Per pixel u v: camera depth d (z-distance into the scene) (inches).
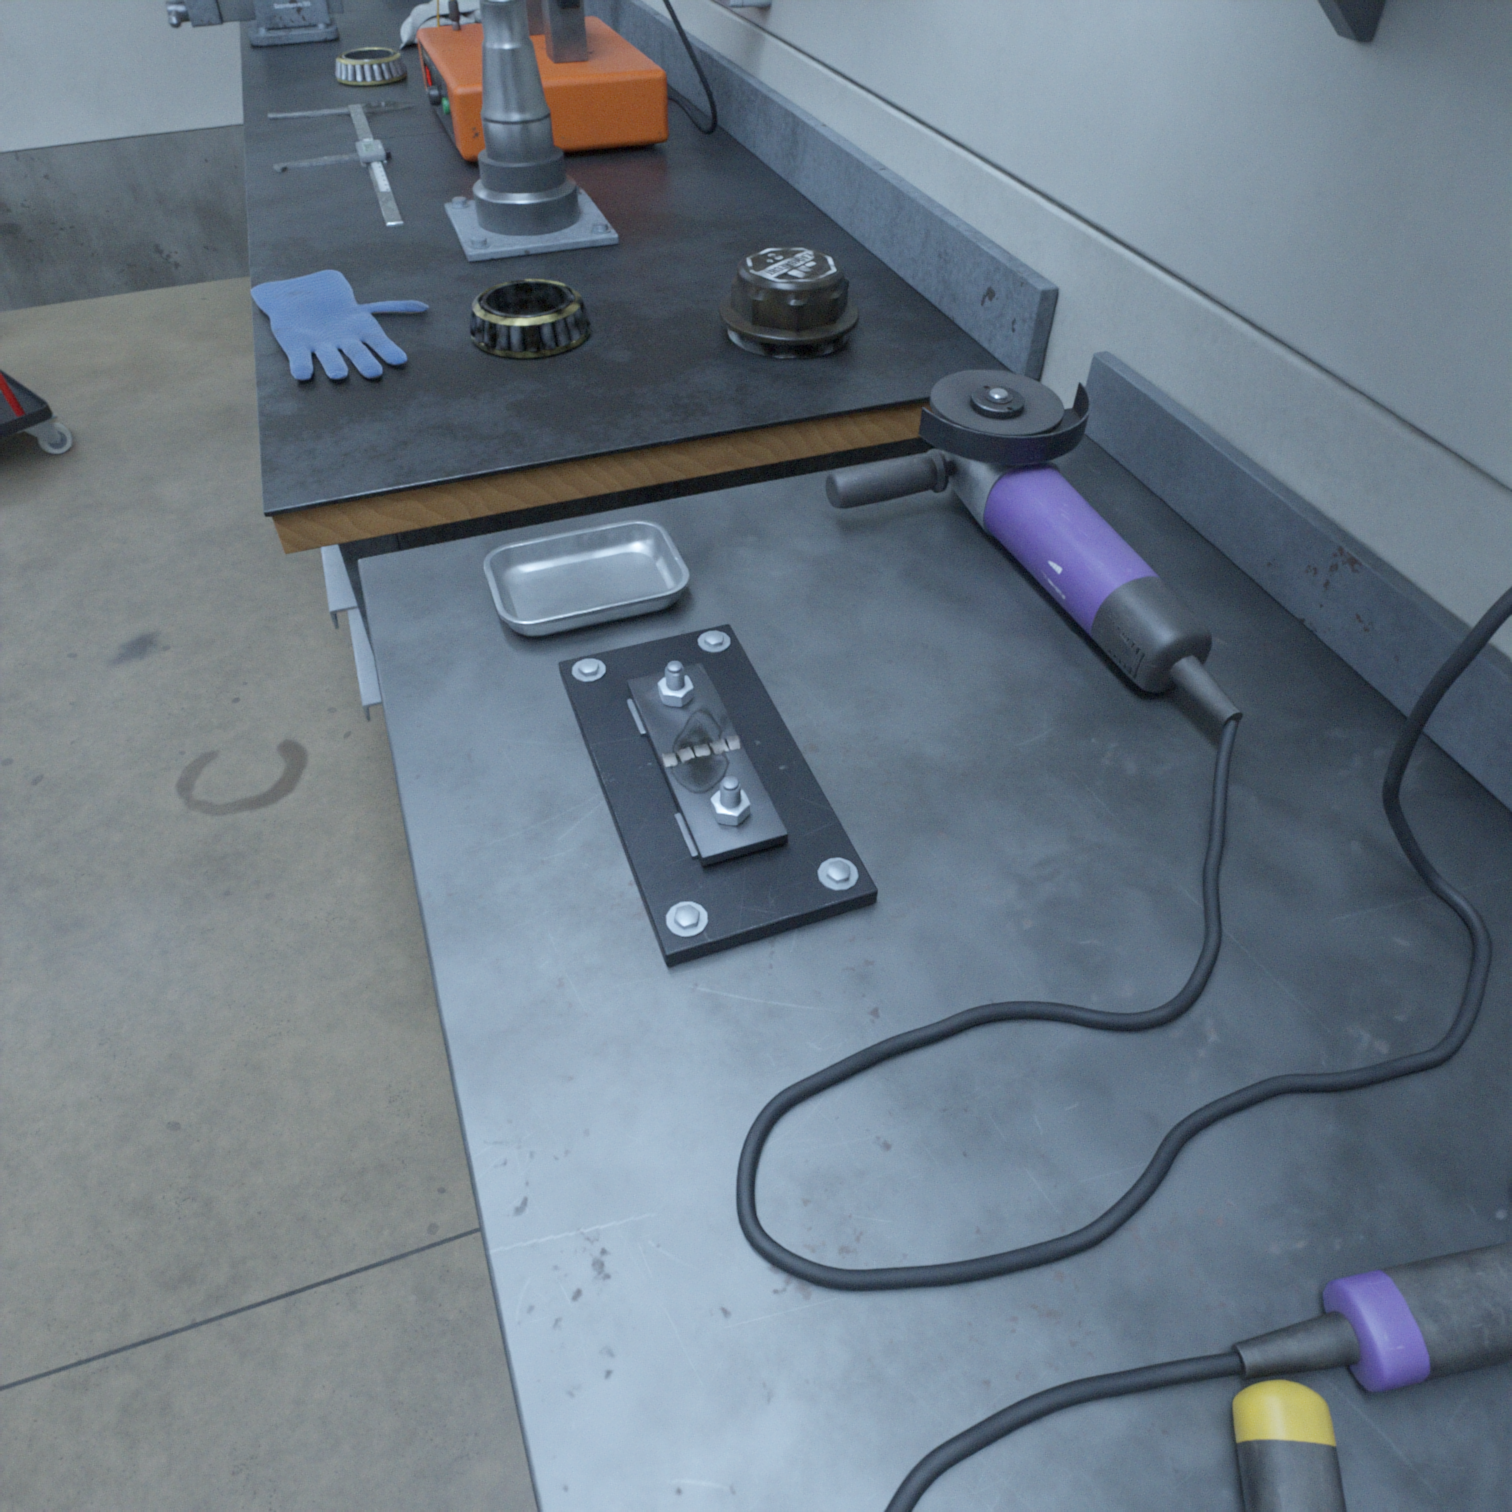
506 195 46.16
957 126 40.17
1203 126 28.83
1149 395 32.77
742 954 21.13
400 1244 50.18
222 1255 49.49
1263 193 27.53
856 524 32.02
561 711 25.95
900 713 26.18
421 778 24.28
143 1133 53.59
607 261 46.35
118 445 102.01
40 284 123.81
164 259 127.13
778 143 54.35
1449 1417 15.43
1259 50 26.38
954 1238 17.30
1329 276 26.28
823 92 49.93
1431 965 21.25
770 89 54.84
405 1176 52.54
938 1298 16.63
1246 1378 15.43
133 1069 56.08
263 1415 44.78
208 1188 51.73
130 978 60.05
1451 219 22.82
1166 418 32.26
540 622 27.10
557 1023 19.94
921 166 43.38
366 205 51.12
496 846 22.92
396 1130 54.22
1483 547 24.18
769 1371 15.83
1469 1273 15.50
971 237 39.90
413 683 26.55
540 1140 18.32
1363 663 27.42
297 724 75.06
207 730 74.42
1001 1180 18.00
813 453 38.12
